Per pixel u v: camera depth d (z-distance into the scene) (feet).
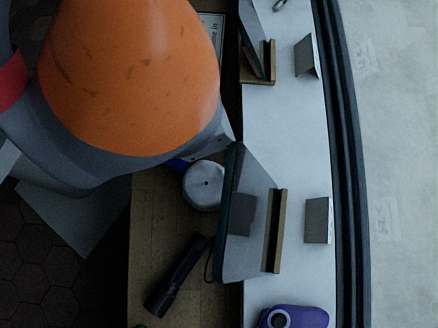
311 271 1.452
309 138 1.607
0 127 0.618
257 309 1.416
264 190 1.231
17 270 3.733
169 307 1.585
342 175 1.586
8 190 3.981
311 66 1.570
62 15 0.550
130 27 0.502
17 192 3.931
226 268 0.854
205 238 1.645
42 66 0.611
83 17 0.514
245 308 1.418
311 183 1.552
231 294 1.665
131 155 0.674
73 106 0.576
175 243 1.733
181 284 1.621
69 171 0.706
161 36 0.517
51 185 3.055
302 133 1.614
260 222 1.192
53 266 3.740
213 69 0.654
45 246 3.801
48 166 0.687
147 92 0.555
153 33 0.511
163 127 0.636
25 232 3.844
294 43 1.743
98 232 3.802
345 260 1.485
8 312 3.593
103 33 0.505
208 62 0.618
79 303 3.633
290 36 1.755
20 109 0.650
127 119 0.585
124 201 3.890
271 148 1.597
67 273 3.720
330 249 1.475
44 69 0.602
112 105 0.559
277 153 1.591
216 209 1.749
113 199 3.897
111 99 0.550
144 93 0.554
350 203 1.499
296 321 1.305
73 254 3.777
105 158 0.670
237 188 0.916
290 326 1.303
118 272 3.725
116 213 3.855
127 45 0.507
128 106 0.564
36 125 0.653
